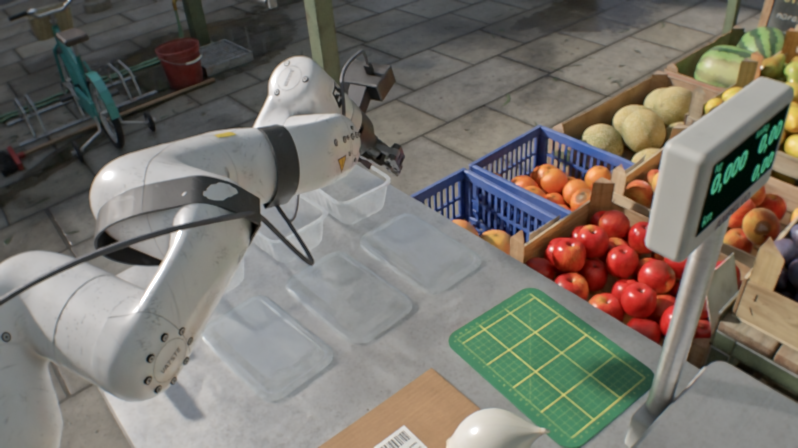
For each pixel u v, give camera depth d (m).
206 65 3.943
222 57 4.027
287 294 0.974
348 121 0.735
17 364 0.450
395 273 0.996
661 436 0.590
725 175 0.435
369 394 0.808
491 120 3.146
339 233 1.090
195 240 0.474
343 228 1.101
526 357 0.835
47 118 3.620
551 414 0.759
